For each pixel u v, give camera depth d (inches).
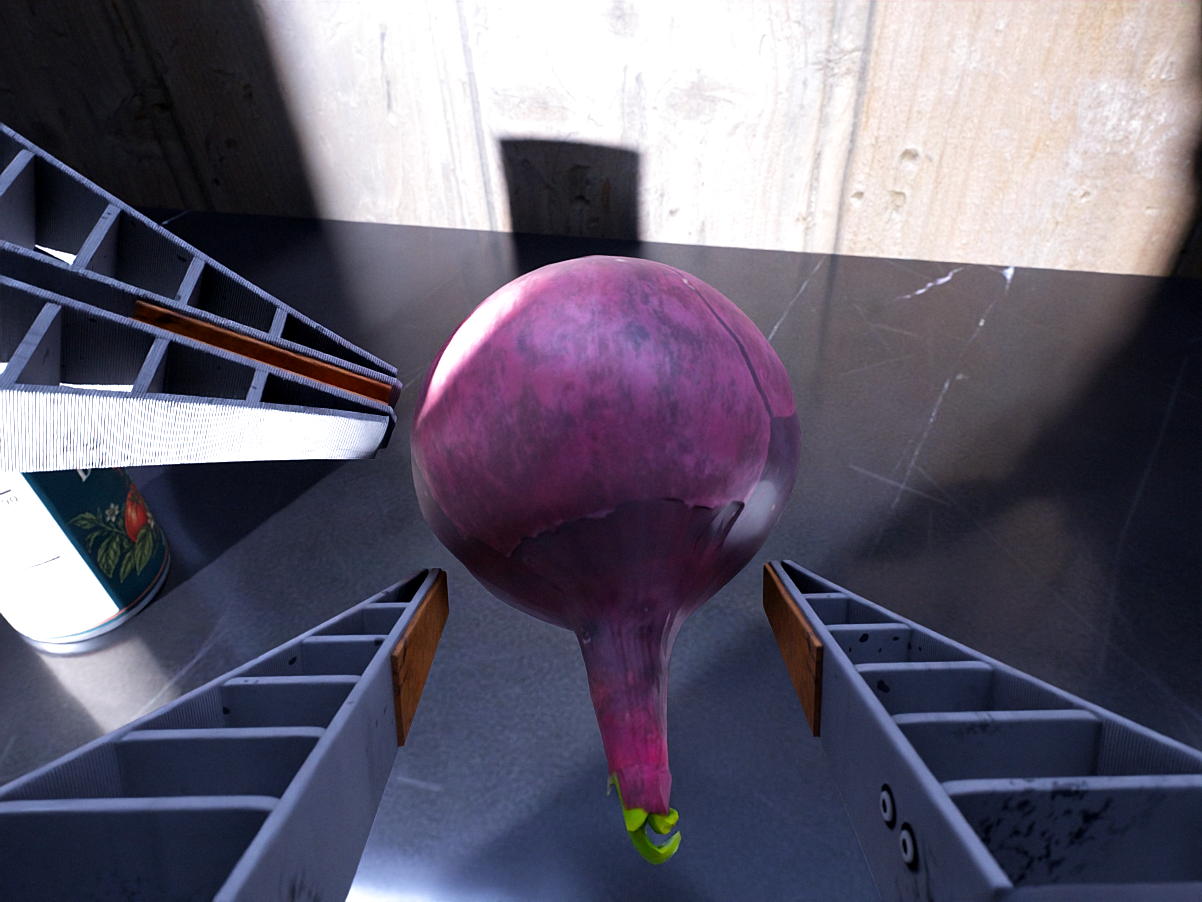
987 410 17.00
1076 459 15.94
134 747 4.02
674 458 5.47
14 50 22.19
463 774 12.20
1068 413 16.82
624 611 5.77
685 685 13.03
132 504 13.99
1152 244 19.47
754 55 18.51
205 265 5.95
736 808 11.67
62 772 3.77
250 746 4.02
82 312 5.20
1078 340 18.40
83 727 13.02
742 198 20.78
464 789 12.04
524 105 20.34
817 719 5.10
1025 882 3.52
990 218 19.85
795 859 11.17
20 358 4.80
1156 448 16.04
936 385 17.60
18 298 5.11
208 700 4.52
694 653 13.41
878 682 4.60
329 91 21.14
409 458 16.83
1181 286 19.60
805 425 16.95
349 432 5.79
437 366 6.04
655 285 5.91
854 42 17.93
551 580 5.80
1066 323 18.84
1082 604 13.70
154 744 4.01
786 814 11.58
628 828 5.45
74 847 3.46
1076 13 16.75
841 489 15.70
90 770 3.90
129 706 13.24
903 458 16.18
